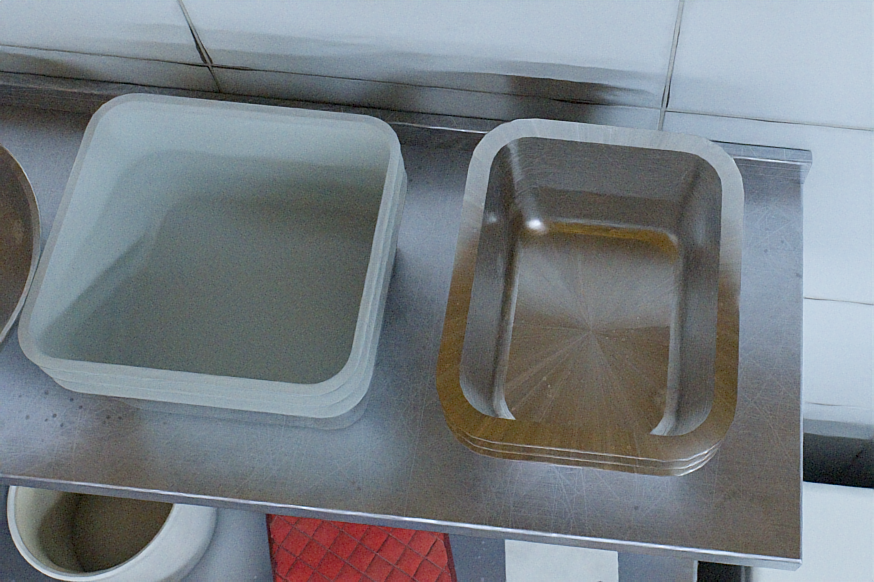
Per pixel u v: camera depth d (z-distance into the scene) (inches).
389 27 31.42
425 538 51.23
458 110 34.93
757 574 52.27
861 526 53.26
